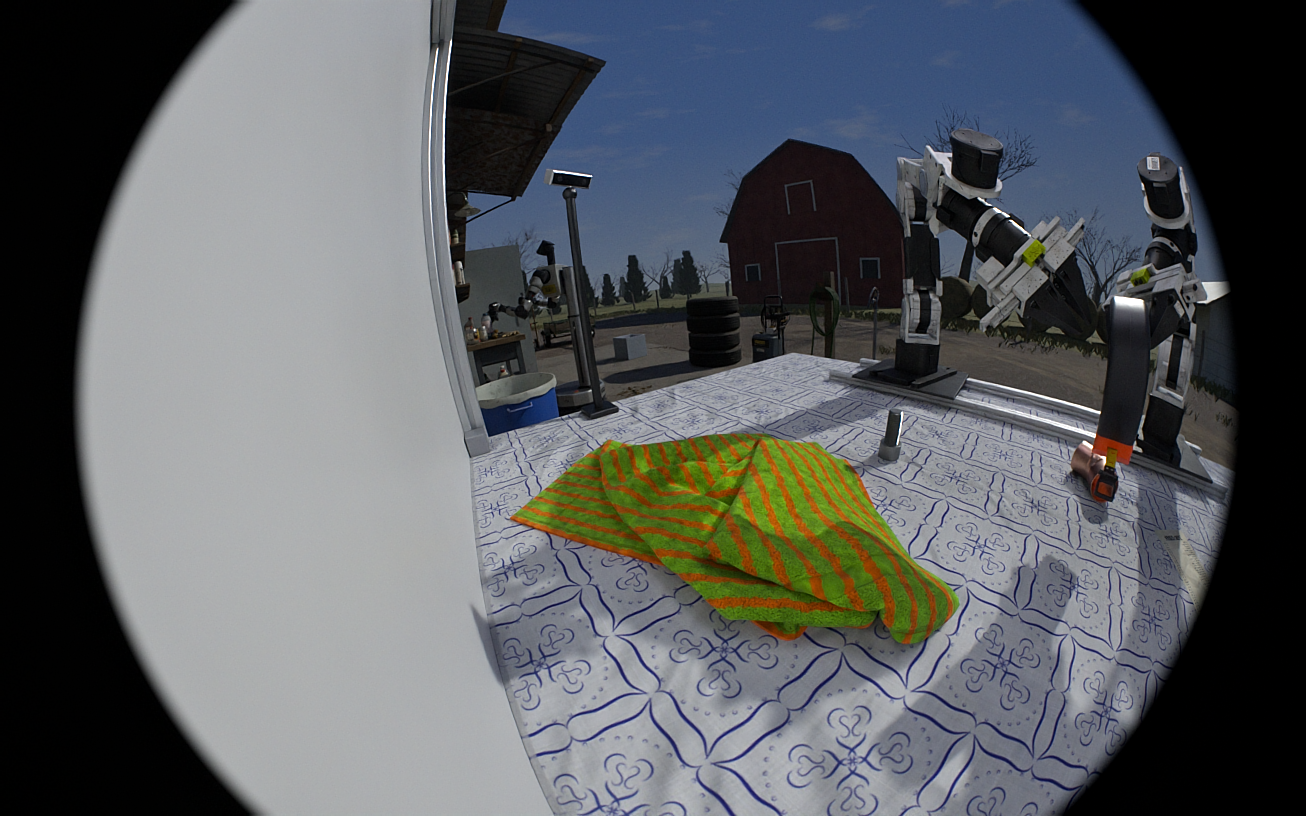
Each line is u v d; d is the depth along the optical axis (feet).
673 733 0.399
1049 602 0.326
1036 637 0.278
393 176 0.649
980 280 0.733
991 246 0.690
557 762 0.335
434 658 0.294
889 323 23.887
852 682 0.422
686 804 0.257
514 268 13.748
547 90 5.390
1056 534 0.481
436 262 1.439
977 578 0.522
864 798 0.187
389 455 0.453
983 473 0.897
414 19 0.432
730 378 2.585
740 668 0.521
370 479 0.347
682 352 17.772
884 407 1.669
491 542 0.976
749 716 0.413
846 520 0.783
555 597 0.756
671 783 0.300
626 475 1.266
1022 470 0.817
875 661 0.448
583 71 4.703
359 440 0.344
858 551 0.615
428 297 1.322
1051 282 0.505
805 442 1.350
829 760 0.283
